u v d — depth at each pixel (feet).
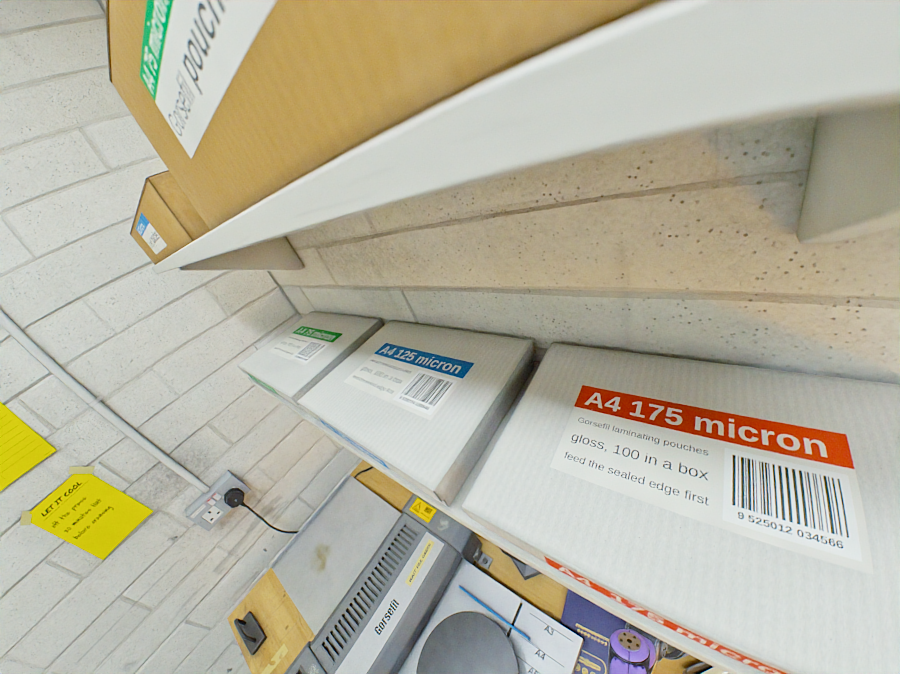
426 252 1.536
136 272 2.253
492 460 0.992
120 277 2.184
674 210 0.832
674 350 1.089
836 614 0.447
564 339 1.367
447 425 1.180
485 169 0.211
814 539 0.547
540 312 1.352
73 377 1.999
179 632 2.532
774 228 0.720
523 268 1.260
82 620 1.988
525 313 1.407
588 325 1.246
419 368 1.543
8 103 1.578
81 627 1.978
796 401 0.789
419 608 1.964
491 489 0.911
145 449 2.318
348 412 1.450
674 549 0.639
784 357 0.878
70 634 1.916
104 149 2.021
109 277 2.126
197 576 2.666
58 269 1.900
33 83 1.661
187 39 0.344
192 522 2.636
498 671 1.590
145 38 0.405
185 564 2.589
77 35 1.782
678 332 1.040
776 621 0.480
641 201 0.868
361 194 0.300
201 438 2.677
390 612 1.955
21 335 1.737
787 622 0.472
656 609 0.568
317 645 1.905
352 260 1.991
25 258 1.761
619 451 0.866
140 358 2.309
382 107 0.250
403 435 1.213
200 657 2.663
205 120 0.444
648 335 1.115
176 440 2.526
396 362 1.659
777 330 0.848
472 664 1.652
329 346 2.124
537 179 1.005
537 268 1.221
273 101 0.327
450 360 1.511
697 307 0.952
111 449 2.189
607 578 0.642
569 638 1.705
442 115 0.203
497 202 1.143
